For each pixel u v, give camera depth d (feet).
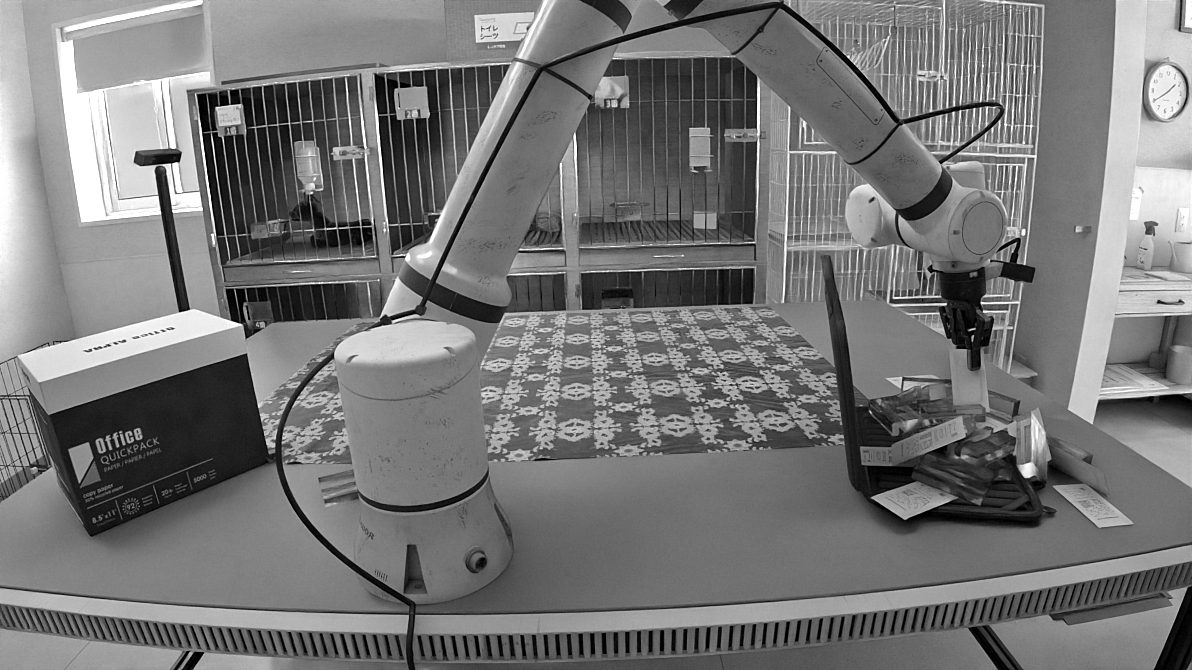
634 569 2.464
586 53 2.375
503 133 2.519
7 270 7.877
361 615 2.242
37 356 2.774
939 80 6.290
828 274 2.901
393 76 6.803
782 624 2.169
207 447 3.090
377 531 2.308
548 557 2.558
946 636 5.191
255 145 7.699
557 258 6.858
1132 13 5.755
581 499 2.981
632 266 6.863
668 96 8.210
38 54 7.990
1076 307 6.959
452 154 8.441
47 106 8.226
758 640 2.188
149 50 8.210
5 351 7.826
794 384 4.242
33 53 7.982
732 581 2.363
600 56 2.625
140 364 2.765
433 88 8.186
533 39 2.582
